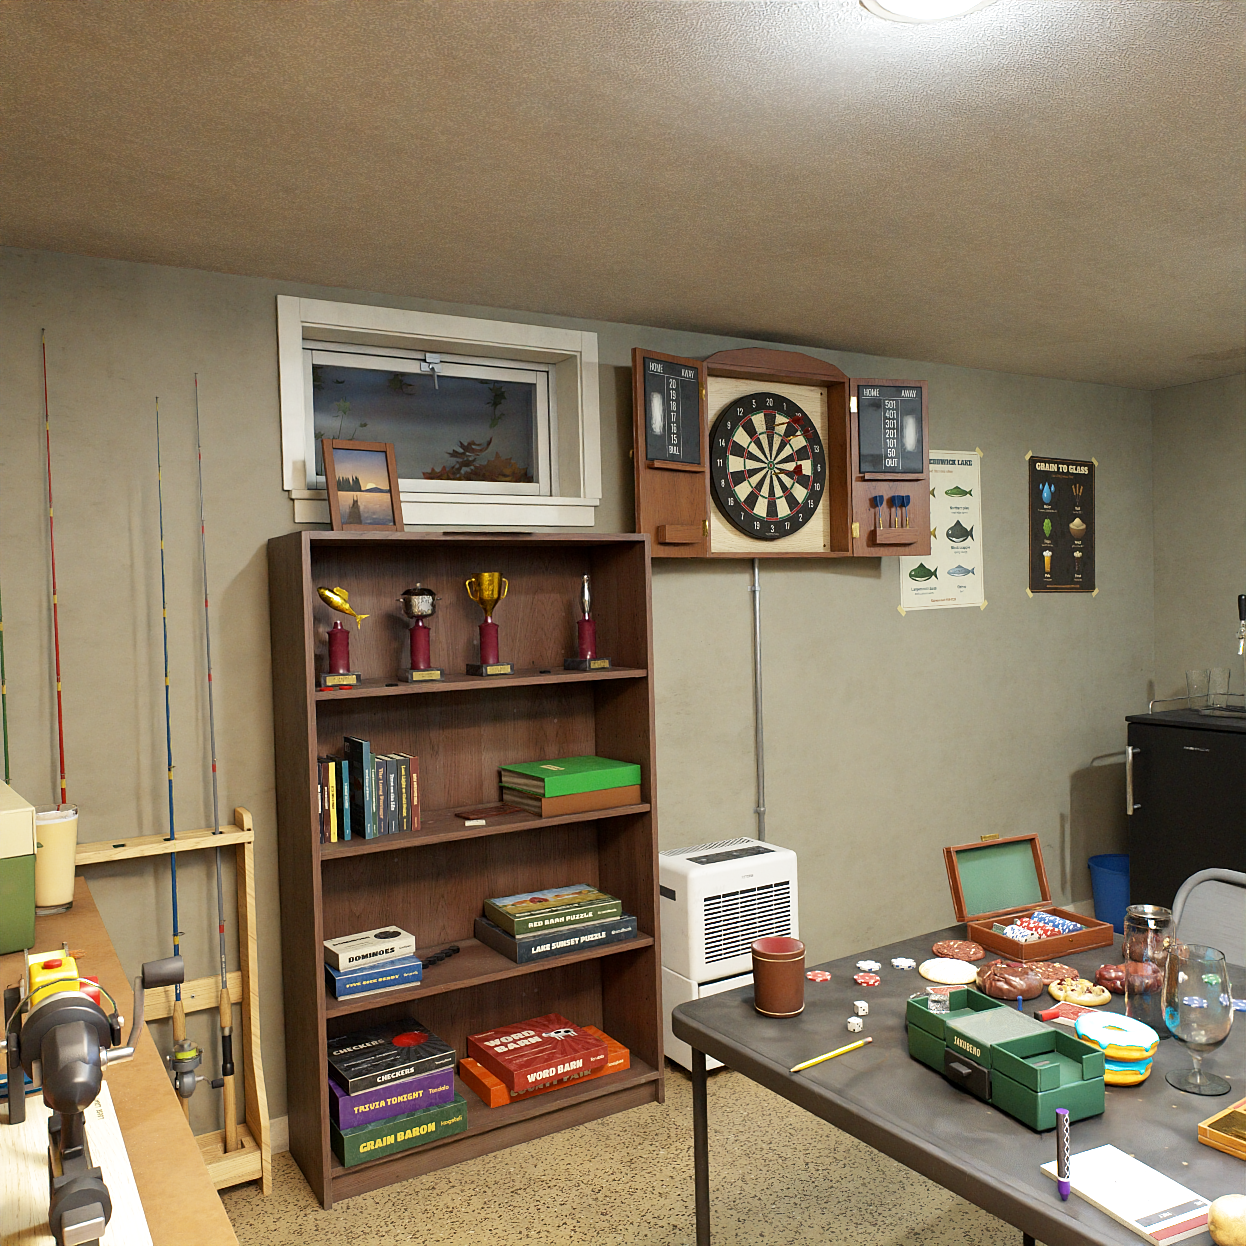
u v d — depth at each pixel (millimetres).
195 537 2531
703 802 3298
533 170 1993
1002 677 4000
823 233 2389
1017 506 4035
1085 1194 1099
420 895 2792
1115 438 4339
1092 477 4262
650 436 2958
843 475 3441
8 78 1597
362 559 2704
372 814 2501
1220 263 2695
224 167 1943
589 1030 2985
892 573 3703
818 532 3481
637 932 2873
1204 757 3627
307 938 2417
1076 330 3369
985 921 1908
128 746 2460
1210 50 1608
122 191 2042
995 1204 1138
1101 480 4294
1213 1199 1096
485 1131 2597
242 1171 2429
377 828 2507
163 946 2503
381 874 2737
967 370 3888
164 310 2491
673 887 2953
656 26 1499
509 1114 2616
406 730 2768
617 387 3126
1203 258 2649
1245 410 4135
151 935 2489
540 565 2964
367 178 2010
